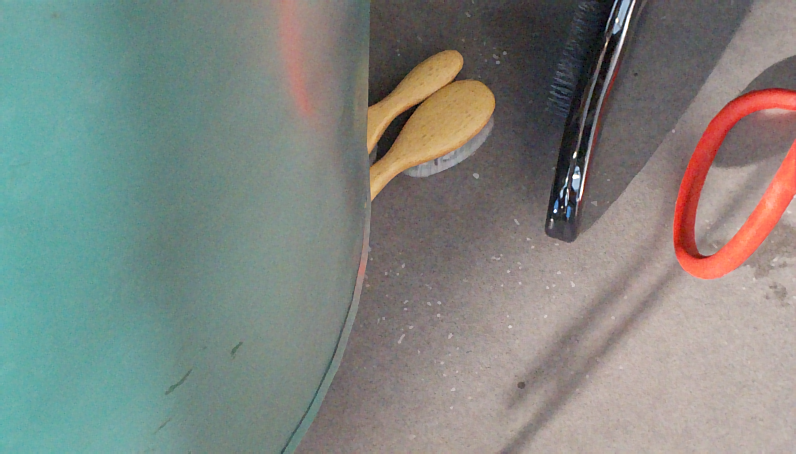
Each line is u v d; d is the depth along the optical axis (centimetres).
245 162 65.2
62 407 66.6
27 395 64.3
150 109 56.8
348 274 89.3
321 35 67.2
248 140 64.4
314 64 67.7
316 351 87.1
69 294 60.9
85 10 50.5
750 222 112.4
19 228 56.0
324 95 70.8
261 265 72.4
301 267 77.7
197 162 61.7
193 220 64.1
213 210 65.1
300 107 68.0
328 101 71.8
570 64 135.5
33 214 55.9
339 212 81.5
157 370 69.9
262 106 64.1
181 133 59.4
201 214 64.4
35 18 49.1
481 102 136.8
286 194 71.2
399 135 135.5
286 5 61.7
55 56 51.0
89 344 64.4
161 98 56.9
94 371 66.2
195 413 75.8
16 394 63.8
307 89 68.1
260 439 84.9
